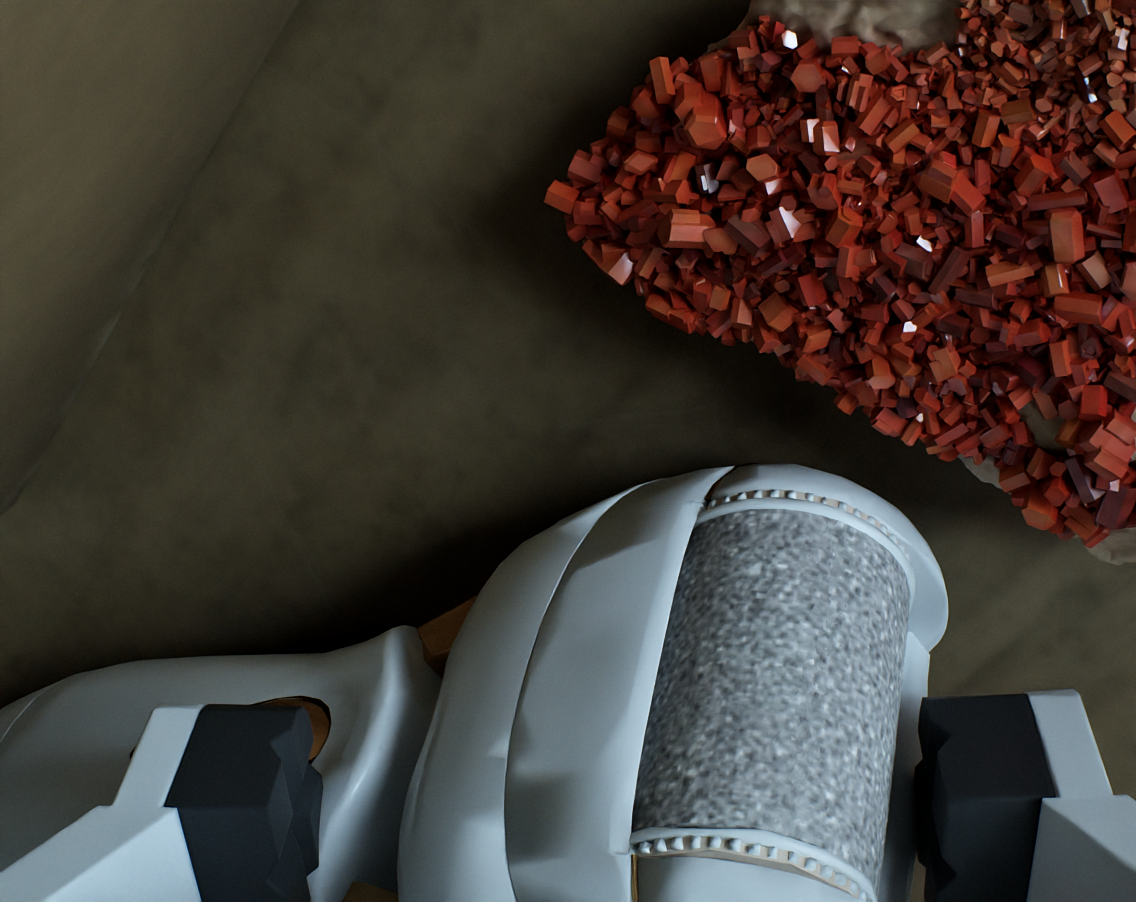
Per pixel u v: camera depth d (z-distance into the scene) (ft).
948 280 0.448
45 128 0.399
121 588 0.690
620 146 0.490
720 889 0.409
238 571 0.664
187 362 0.621
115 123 0.446
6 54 0.343
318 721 0.545
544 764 0.454
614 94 0.517
